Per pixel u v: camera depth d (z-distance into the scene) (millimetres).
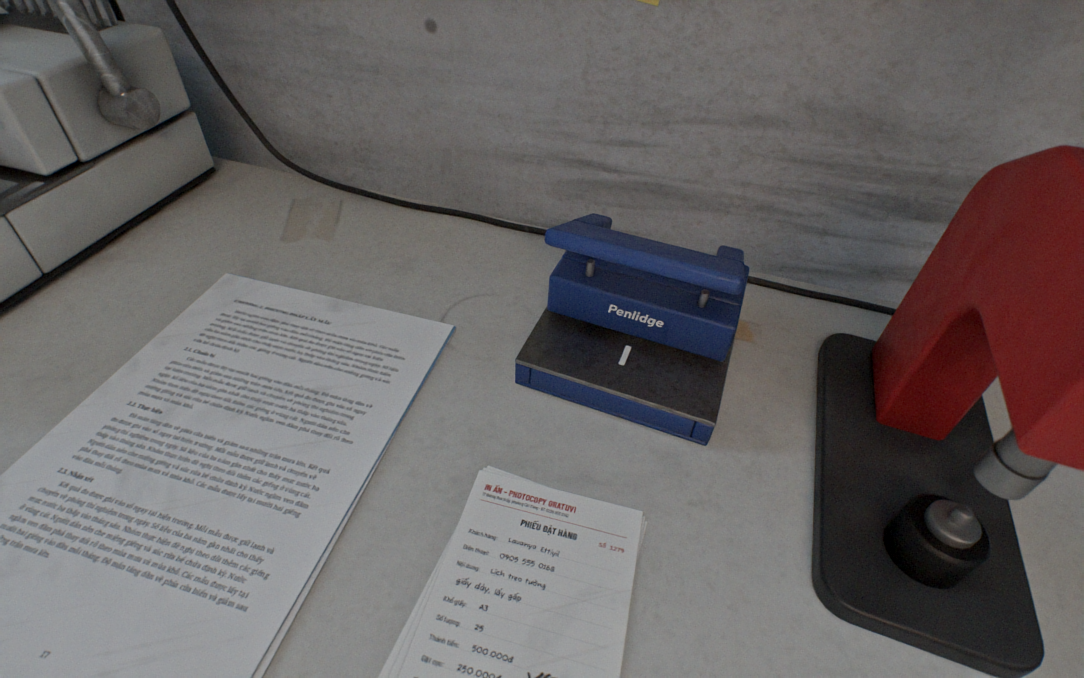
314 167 692
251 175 633
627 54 504
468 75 560
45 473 358
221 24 606
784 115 497
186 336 448
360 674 289
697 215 582
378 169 666
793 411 424
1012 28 414
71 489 351
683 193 571
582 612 314
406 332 462
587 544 342
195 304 475
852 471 370
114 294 484
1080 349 217
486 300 499
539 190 619
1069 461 233
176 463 367
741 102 501
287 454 375
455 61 555
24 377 416
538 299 503
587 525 351
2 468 363
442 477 372
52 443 374
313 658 293
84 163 491
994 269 297
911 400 378
